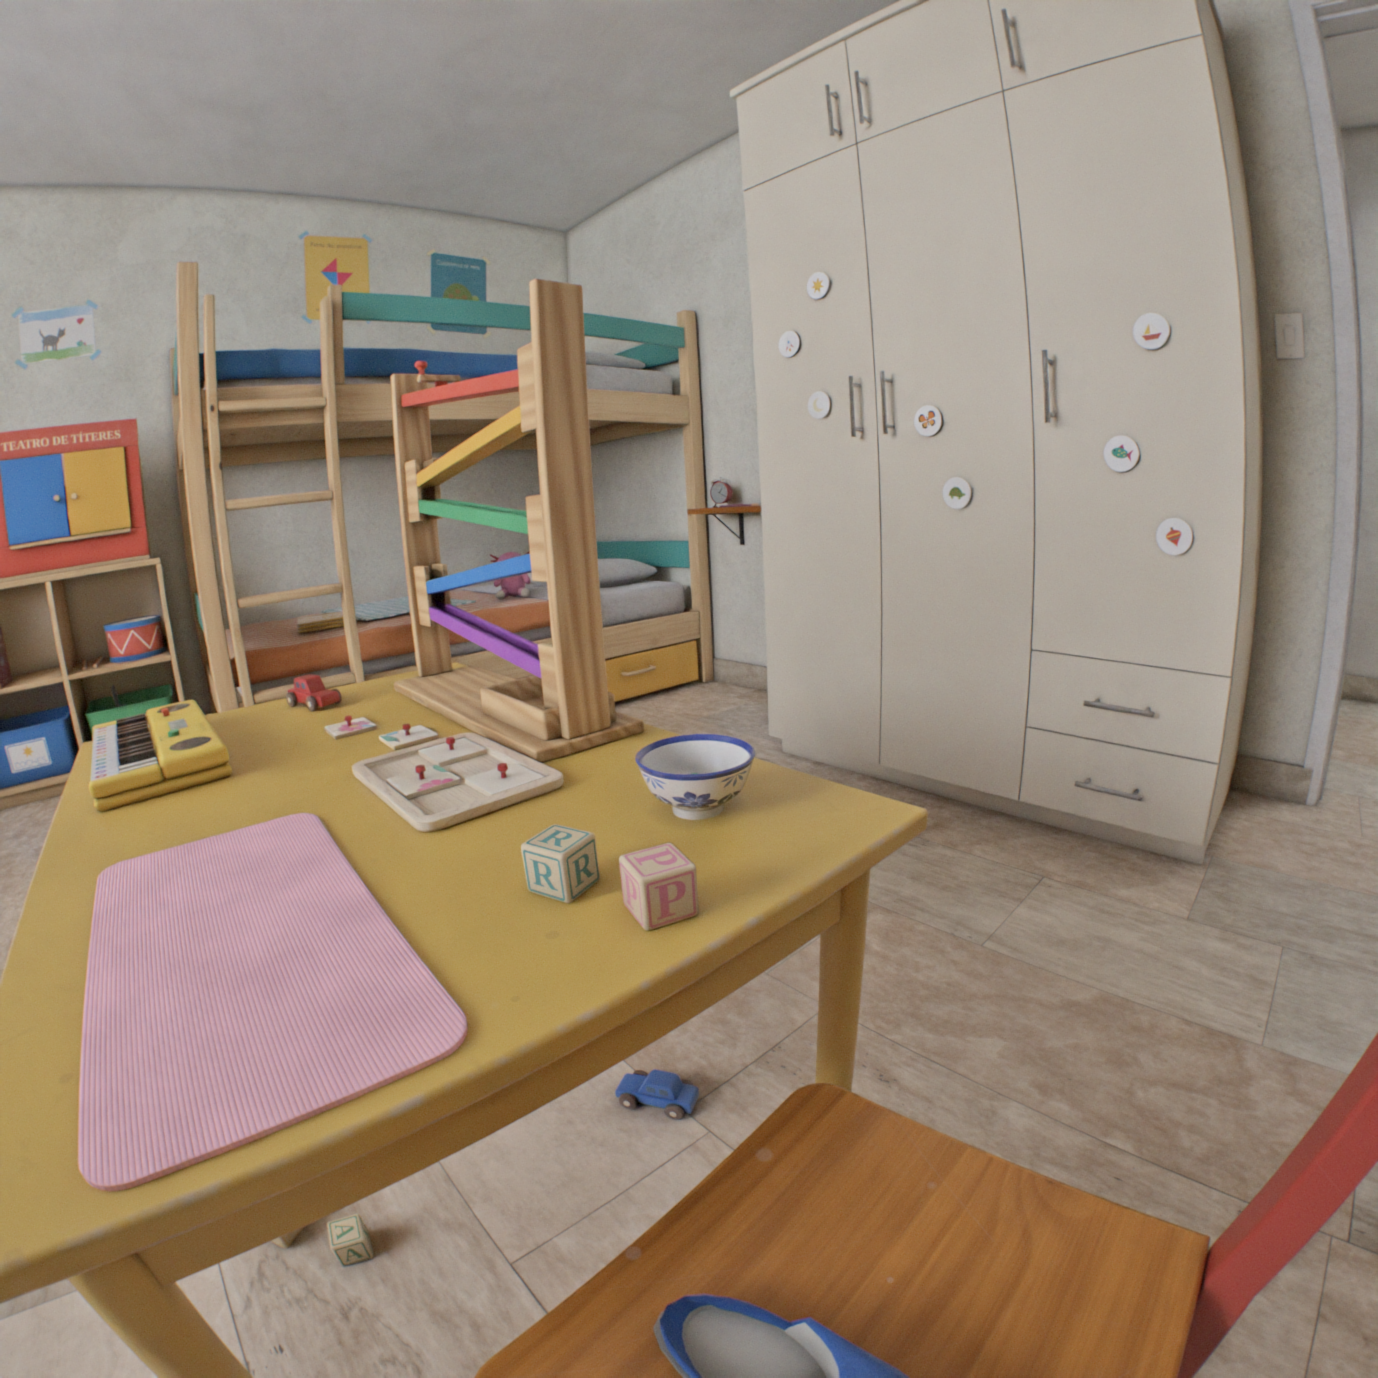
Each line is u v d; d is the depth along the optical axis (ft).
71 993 1.071
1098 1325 0.824
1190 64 2.842
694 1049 3.078
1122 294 3.650
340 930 1.379
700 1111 2.685
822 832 1.811
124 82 4.494
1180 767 3.984
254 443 8.075
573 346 2.288
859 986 2.006
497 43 5.463
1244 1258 0.790
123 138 5.367
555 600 2.403
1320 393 4.066
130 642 6.791
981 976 3.401
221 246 7.393
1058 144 3.633
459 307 6.833
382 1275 1.836
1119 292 3.660
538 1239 2.049
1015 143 3.844
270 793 2.200
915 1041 2.992
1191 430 3.552
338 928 1.387
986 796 5.412
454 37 5.246
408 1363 1.525
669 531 10.395
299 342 8.430
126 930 1.303
